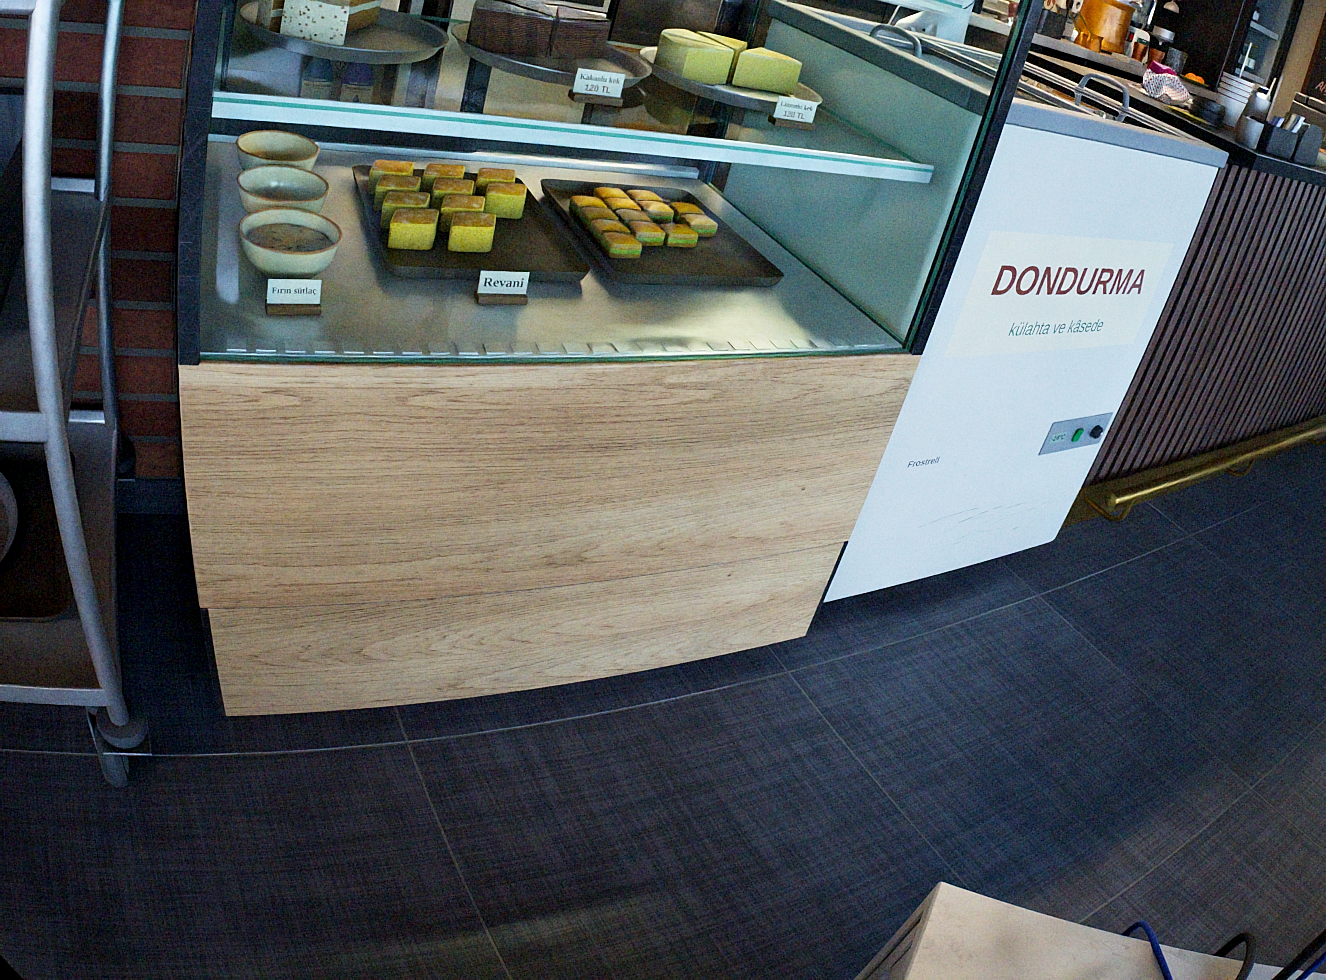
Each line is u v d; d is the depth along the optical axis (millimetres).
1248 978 373
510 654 1086
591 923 844
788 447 1181
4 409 551
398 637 981
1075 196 1362
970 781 1210
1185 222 1571
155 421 1147
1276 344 2216
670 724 1195
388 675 997
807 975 838
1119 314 1569
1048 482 1689
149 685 907
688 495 1125
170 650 977
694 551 1175
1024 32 1098
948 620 1579
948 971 379
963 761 1249
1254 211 1846
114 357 1041
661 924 869
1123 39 4146
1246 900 1005
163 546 1142
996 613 1628
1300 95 2557
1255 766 1308
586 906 866
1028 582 1746
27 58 483
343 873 790
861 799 1140
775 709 1277
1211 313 1923
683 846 994
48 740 742
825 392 1173
